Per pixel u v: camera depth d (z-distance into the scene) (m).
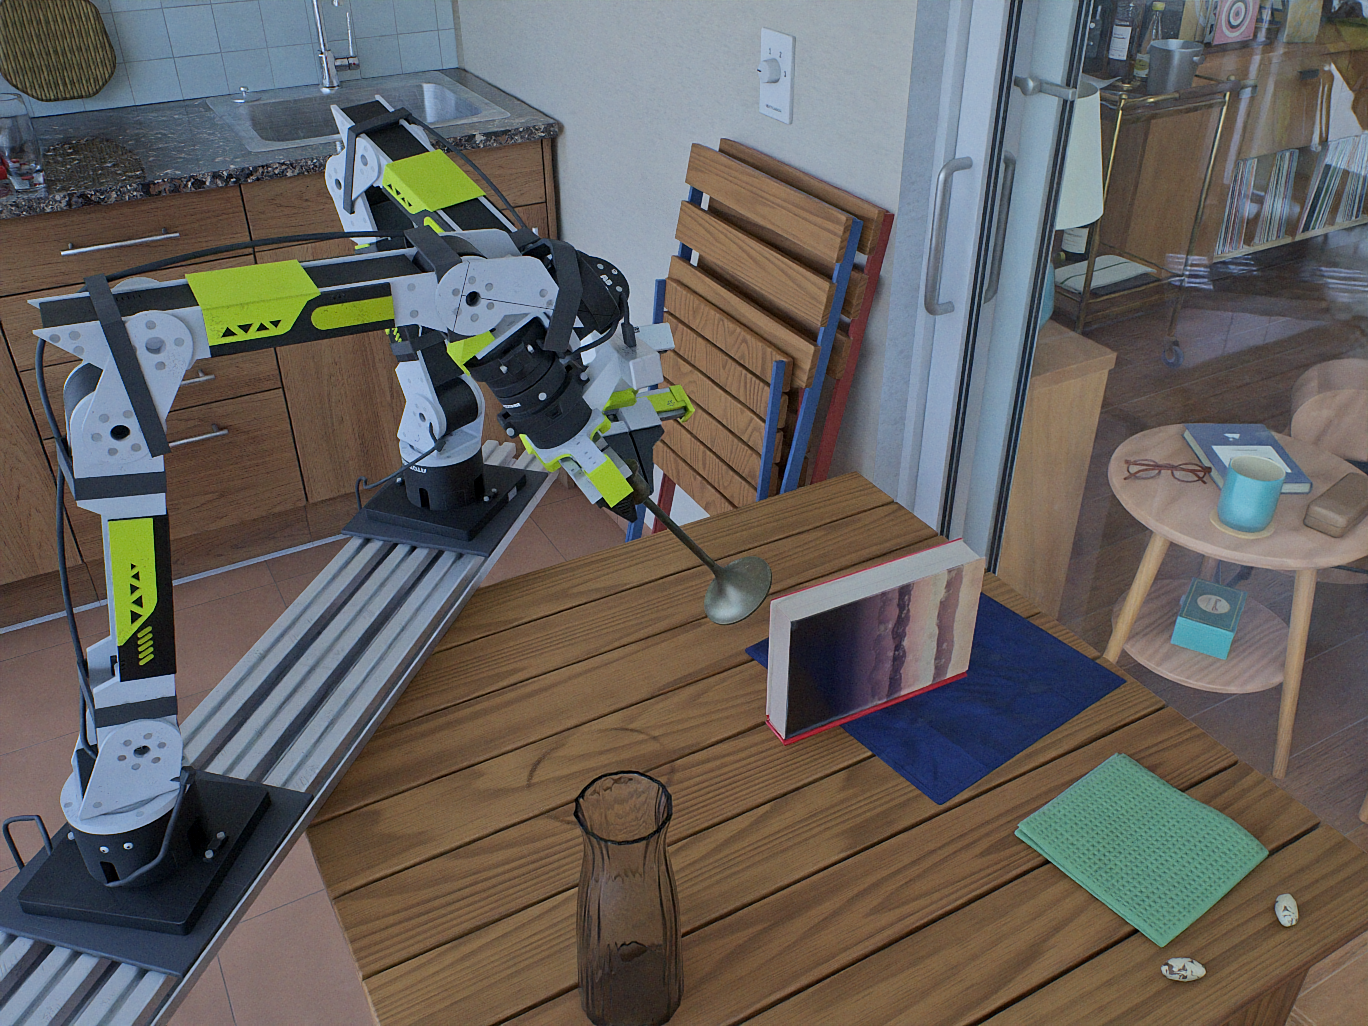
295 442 2.534
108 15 2.459
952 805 1.071
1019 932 0.951
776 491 1.820
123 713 0.855
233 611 2.530
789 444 1.780
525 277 0.839
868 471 1.798
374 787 1.089
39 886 0.918
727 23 1.805
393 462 2.665
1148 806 1.048
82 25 2.390
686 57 1.940
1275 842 1.029
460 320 0.830
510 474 1.444
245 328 0.762
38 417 2.240
